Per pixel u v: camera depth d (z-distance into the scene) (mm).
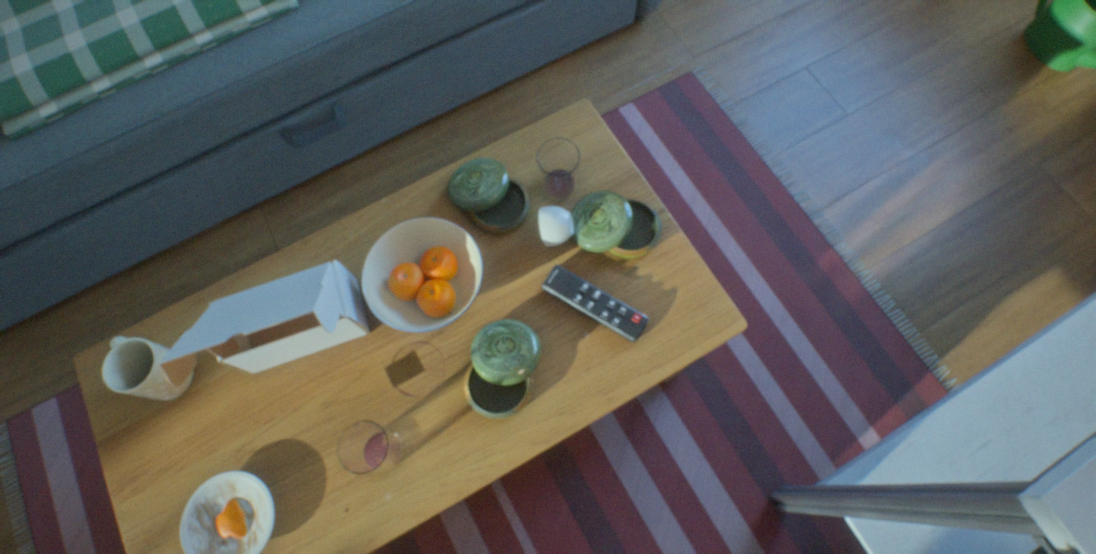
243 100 1193
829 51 1666
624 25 1642
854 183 1516
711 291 944
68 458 1313
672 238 977
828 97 1611
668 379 1293
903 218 1478
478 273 907
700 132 1573
